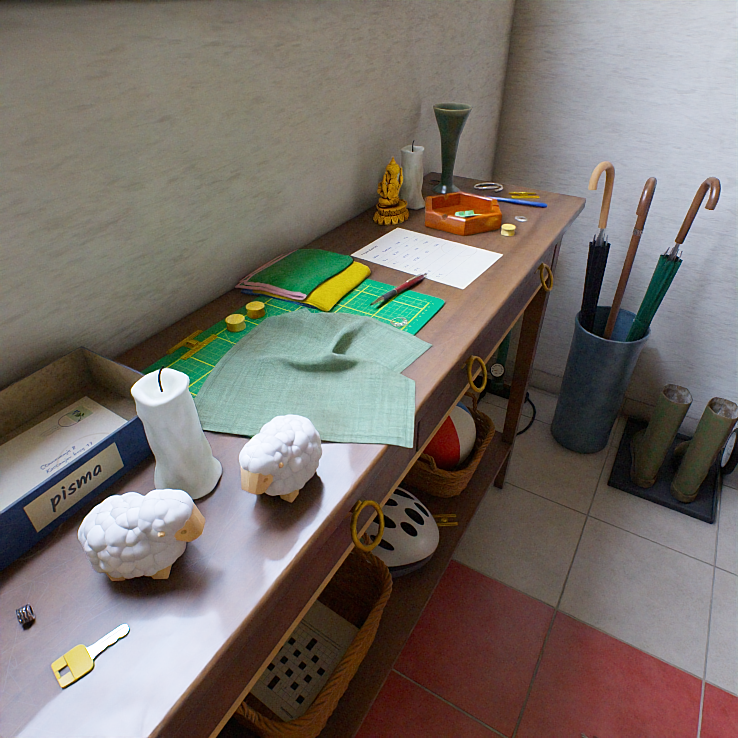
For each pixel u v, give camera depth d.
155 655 0.372
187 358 0.656
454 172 1.430
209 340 0.685
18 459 0.515
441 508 1.334
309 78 0.824
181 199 0.684
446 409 0.795
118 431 0.484
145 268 0.668
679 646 1.244
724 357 1.625
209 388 0.607
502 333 0.965
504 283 0.823
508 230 0.966
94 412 0.571
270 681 0.994
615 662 1.215
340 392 0.601
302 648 1.044
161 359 0.655
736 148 1.353
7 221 0.513
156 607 0.400
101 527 0.389
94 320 0.628
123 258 0.637
